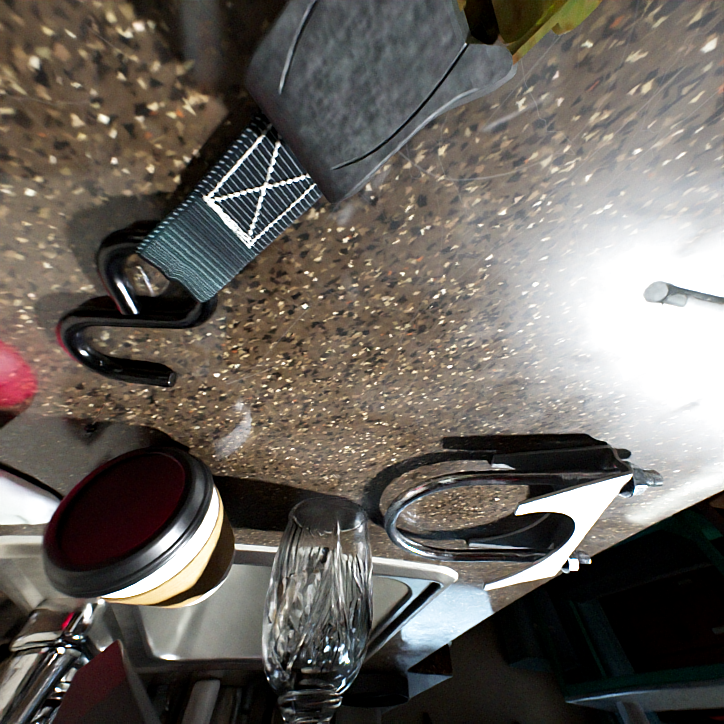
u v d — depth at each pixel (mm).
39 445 188
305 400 170
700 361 157
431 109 70
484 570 317
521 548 270
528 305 136
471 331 144
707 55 93
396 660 532
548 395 170
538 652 2004
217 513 190
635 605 2225
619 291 133
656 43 91
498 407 176
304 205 107
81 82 94
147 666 480
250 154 99
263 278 127
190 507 162
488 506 243
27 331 142
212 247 114
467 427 186
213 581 209
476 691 2010
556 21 65
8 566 266
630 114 99
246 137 96
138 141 101
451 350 151
